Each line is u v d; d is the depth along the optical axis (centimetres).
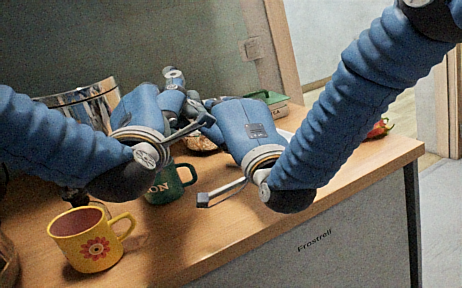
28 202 85.0
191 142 95.7
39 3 92.3
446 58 204.9
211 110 75.6
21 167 37.3
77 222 64.7
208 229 69.4
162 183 76.7
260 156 65.4
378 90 45.0
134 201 81.1
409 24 38.8
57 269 62.4
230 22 124.2
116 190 44.6
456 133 222.1
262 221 69.9
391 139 93.9
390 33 40.3
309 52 370.9
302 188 56.9
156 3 109.3
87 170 41.2
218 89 127.6
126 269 61.2
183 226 71.0
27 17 91.6
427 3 35.3
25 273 61.9
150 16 109.3
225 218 72.0
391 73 42.4
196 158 97.0
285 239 75.5
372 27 42.5
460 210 185.6
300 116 114.6
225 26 123.5
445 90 213.6
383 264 98.8
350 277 91.7
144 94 64.3
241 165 69.0
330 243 83.8
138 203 80.2
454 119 218.9
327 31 377.3
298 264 79.6
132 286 57.4
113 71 88.8
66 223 63.3
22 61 93.3
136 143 56.1
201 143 95.6
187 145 97.5
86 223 65.5
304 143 52.6
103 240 60.3
